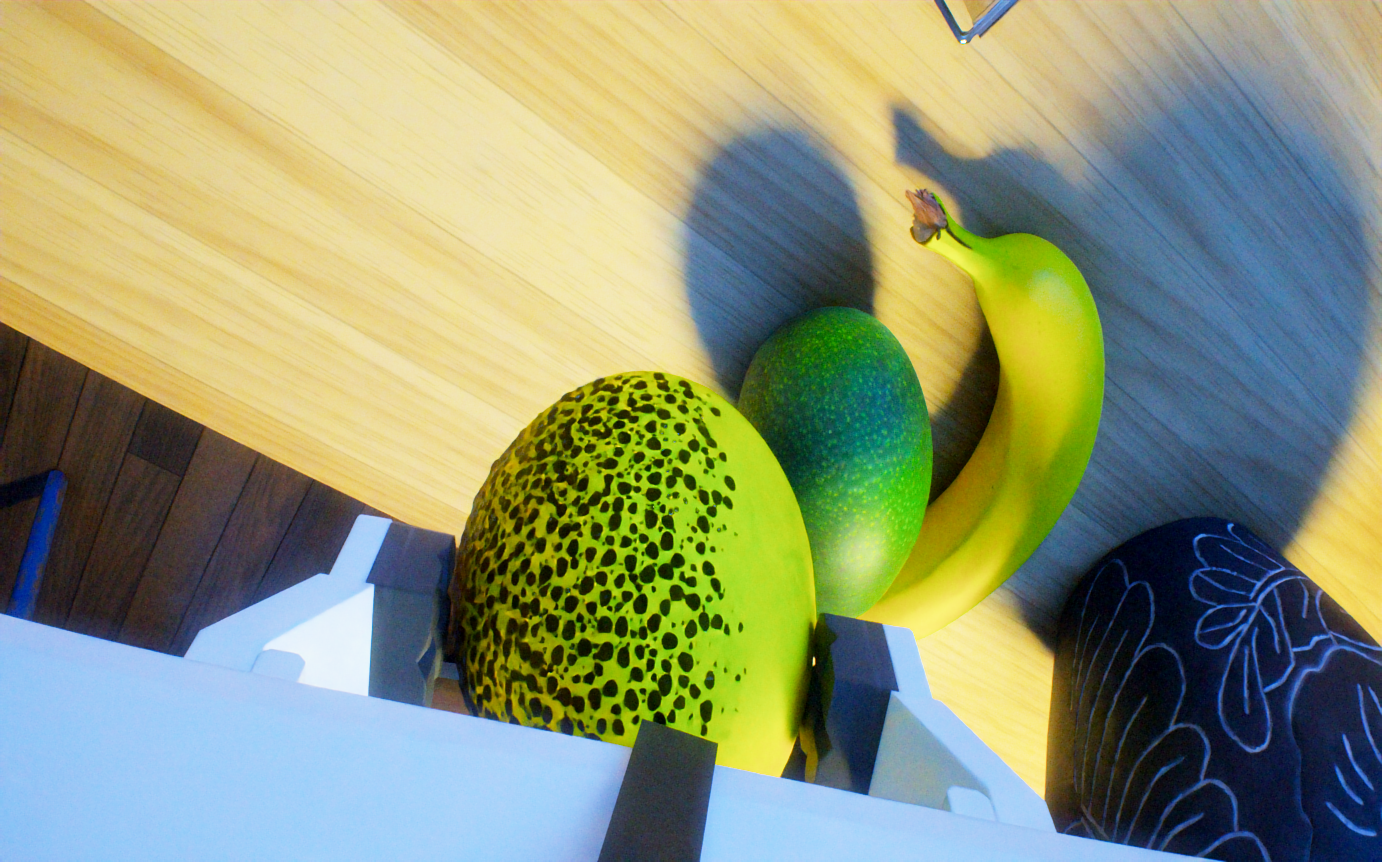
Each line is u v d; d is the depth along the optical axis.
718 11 0.316
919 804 0.148
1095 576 0.476
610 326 0.378
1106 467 0.446
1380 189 0.378
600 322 0.376
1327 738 0.366
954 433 0.426
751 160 0.346
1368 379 0.433
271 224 0.341
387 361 0.376
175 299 0.353
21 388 1.453
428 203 0.342
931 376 0.407
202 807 0.098
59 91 0.307
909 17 0.324
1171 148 0.360
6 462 1.524
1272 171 0.369
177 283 0.349
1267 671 0.387
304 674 0.129
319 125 0.323
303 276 0.353
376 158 0.332
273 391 0.379
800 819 0.113
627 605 0.145
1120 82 0.344
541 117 0.330
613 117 0.332
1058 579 0.485
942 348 0.400
